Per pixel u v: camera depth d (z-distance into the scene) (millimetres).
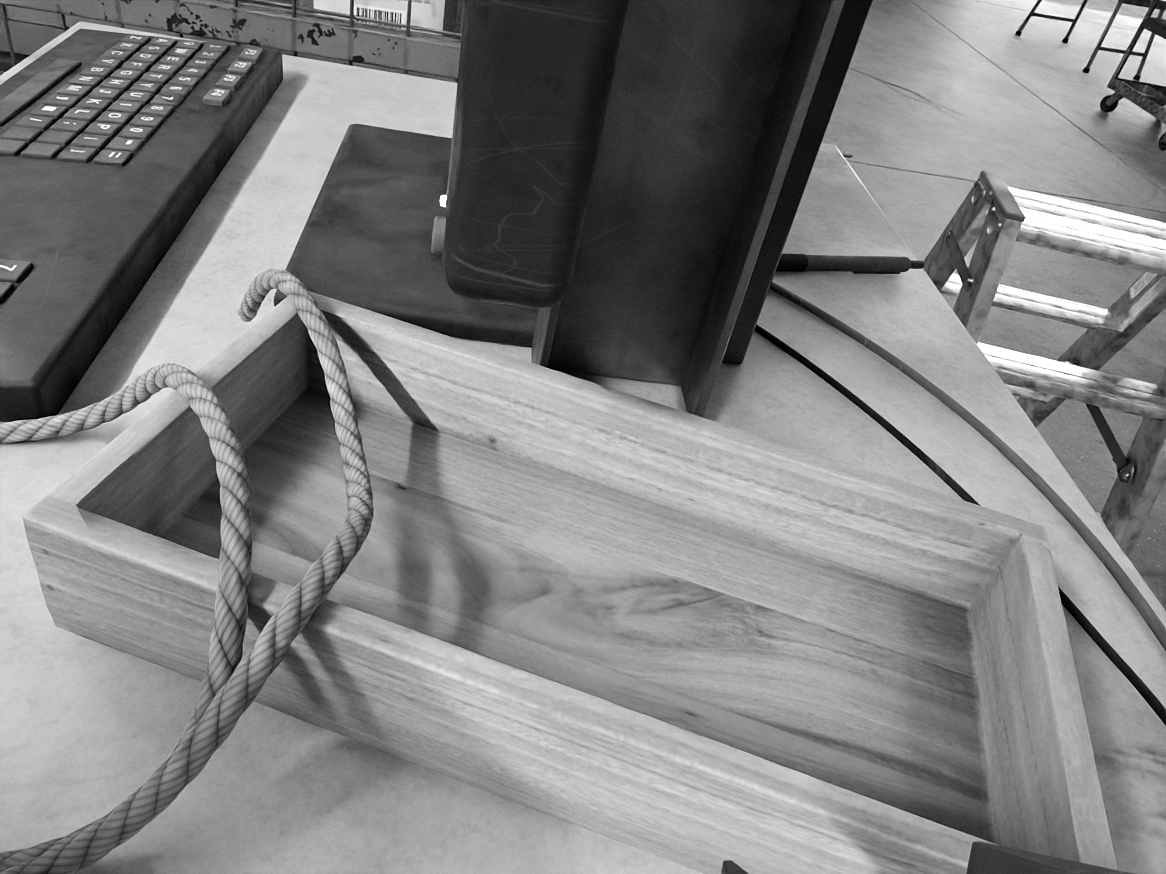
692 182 384
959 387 502
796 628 324
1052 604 296
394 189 544
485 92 228
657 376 449
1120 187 4274
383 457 358
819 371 482
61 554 255
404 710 250
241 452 266
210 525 315
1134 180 4403
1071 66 6289
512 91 227
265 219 516
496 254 256
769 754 280
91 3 773
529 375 347
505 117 231
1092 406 1791
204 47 657
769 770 228
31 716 262
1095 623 370
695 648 308
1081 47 6915
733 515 355
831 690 304
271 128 617
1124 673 346
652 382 453
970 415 470
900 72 5303
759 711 292
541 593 316
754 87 360
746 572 342
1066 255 3470
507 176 241
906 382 496
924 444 452
